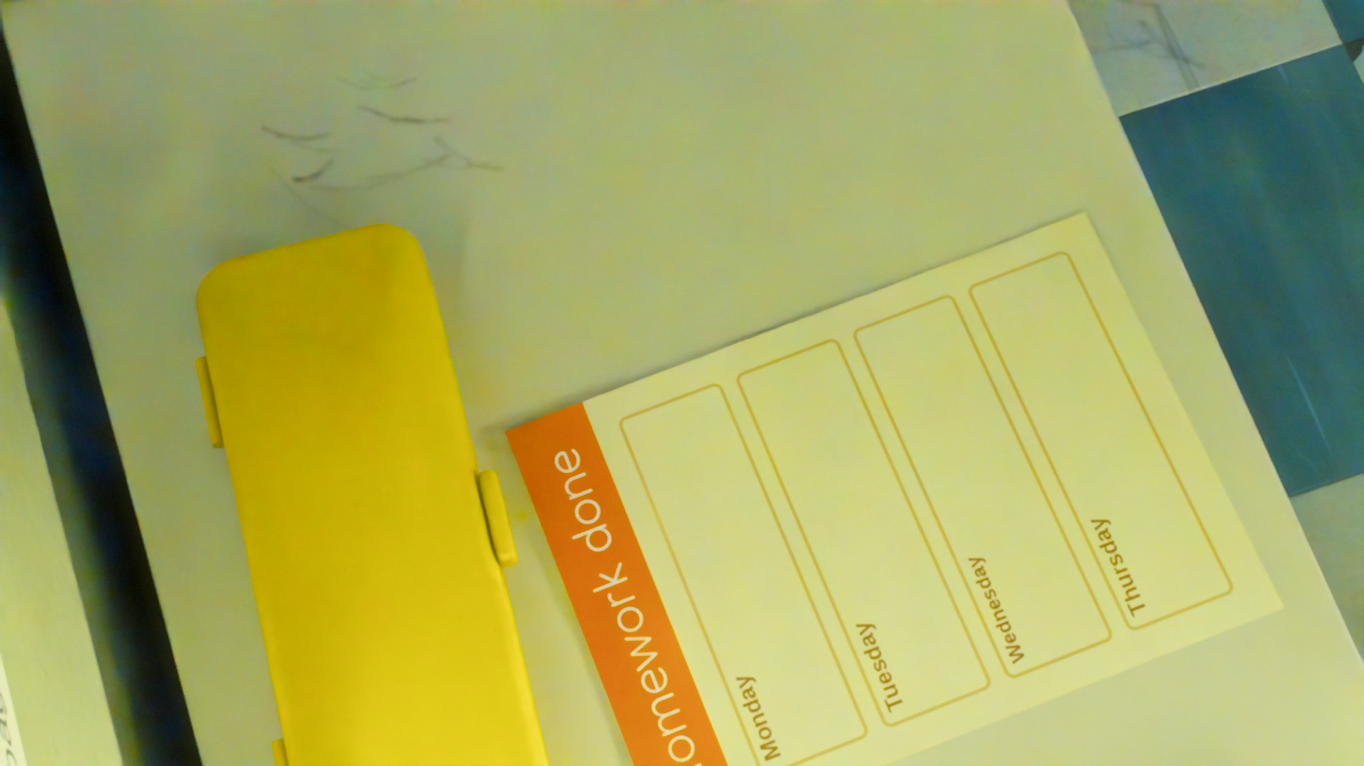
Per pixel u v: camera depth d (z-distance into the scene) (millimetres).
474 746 761
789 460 826
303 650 773
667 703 800
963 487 821
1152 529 815
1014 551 813
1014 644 803
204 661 810
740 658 804
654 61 879
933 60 876
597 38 883
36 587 730
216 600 817
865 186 860
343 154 870
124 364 846
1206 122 1806
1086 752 791
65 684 727
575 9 887
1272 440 1722
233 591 818
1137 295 843
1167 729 793
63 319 944
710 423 831
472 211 861
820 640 805
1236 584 808
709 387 835
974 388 833
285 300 813
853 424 830
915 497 821
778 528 818
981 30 879
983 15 881
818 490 822
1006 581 810
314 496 790
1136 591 808
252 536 787
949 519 818
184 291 854
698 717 798
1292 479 1712
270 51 885
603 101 874
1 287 835
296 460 794
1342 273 1763
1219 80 1817
